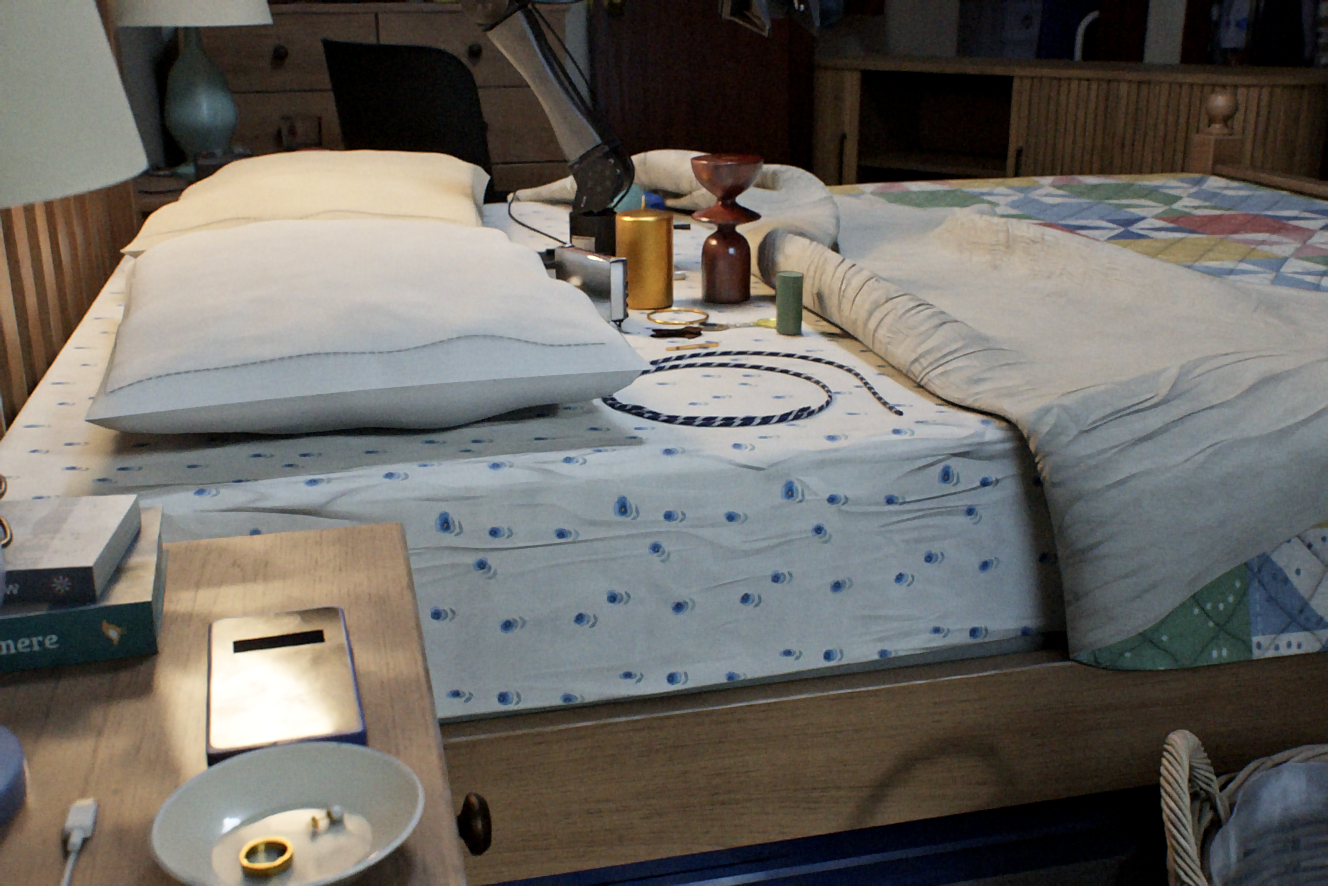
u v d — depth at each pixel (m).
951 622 1.220
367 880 0.569
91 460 1.125
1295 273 1.782
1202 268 1.816
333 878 0.533
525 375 1.128
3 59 0.471
